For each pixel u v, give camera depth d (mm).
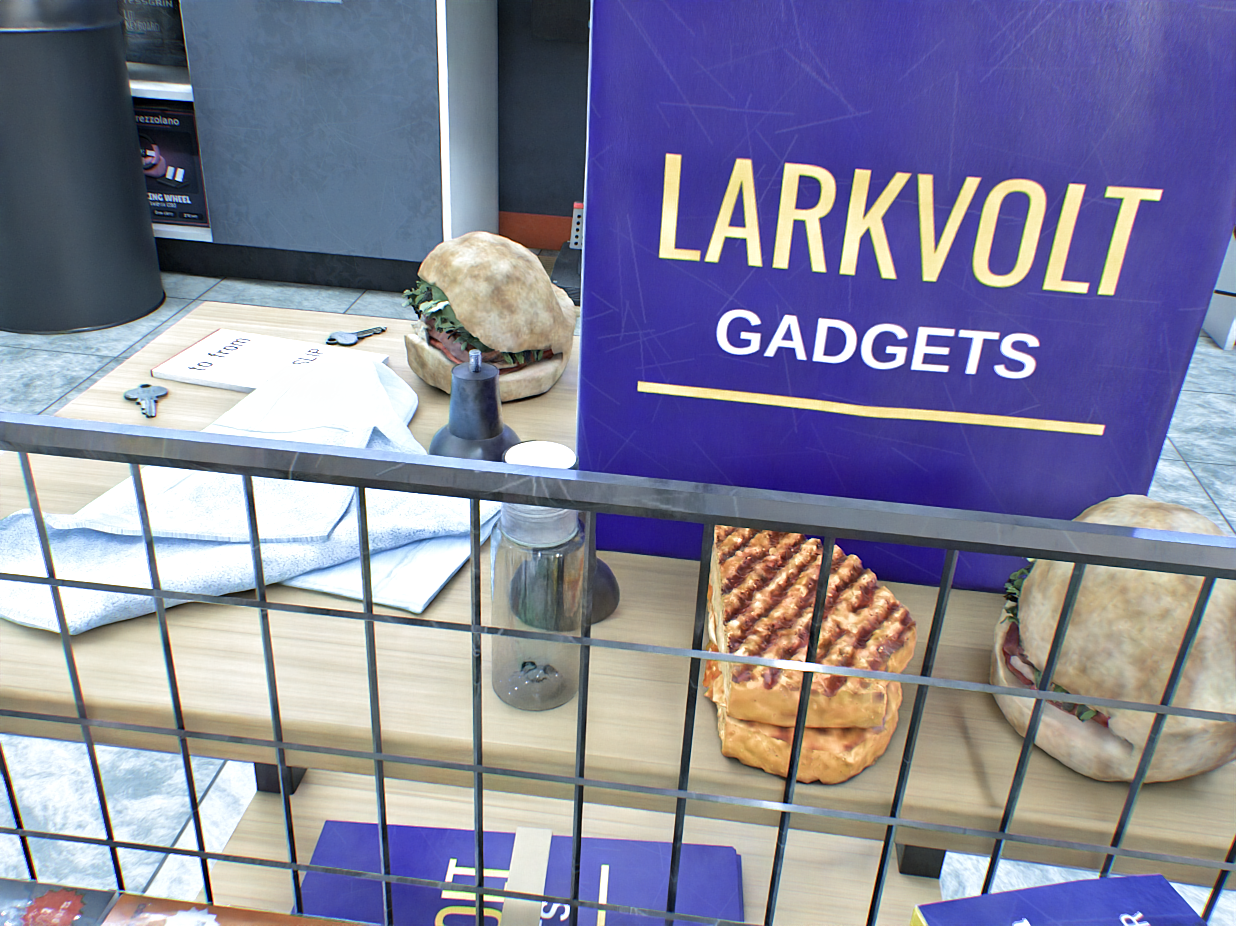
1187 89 396
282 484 519
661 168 431
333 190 2424
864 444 471
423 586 476
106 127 2179
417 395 654
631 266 451
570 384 679
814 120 415
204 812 1177
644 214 441
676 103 418
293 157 2401
